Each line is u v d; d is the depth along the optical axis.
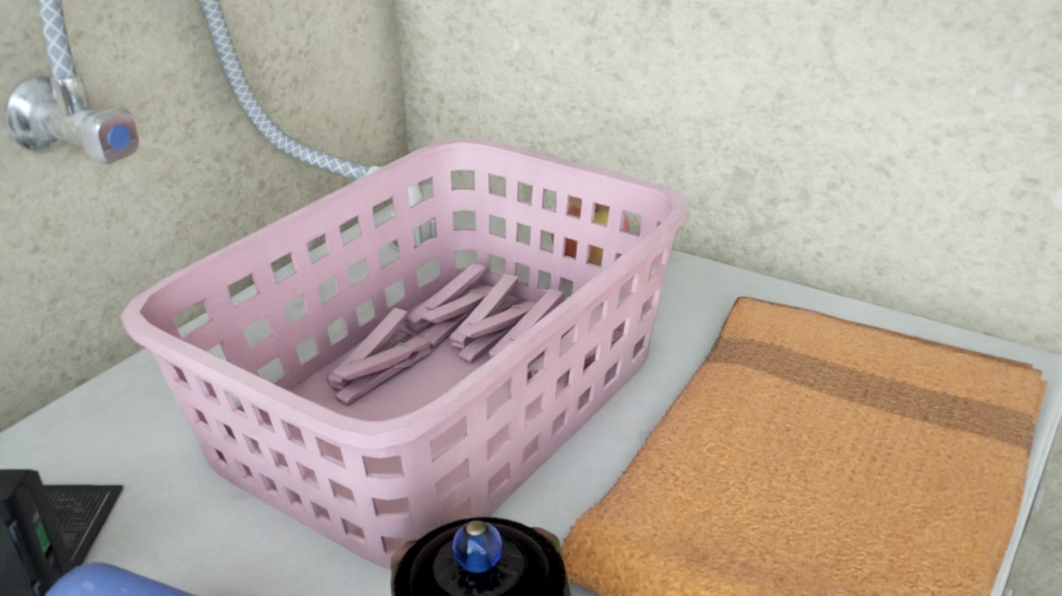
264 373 0.674
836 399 0.606
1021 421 0.580
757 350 0.651
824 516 0.522
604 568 0.491
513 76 0.910
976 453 0.557
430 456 0.474
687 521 0.519
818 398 0.608
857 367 0.633
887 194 0.764
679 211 0.621
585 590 0.505
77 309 0.747
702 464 0.555
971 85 0.694
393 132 0.999
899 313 0.718
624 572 0.486
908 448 0.566
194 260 0.829
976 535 0.504
